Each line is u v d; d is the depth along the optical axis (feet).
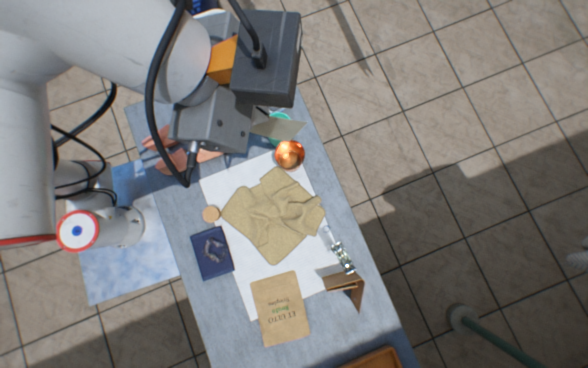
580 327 4.940
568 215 5.211
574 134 5.431
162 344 4.884
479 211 5.219
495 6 5.826
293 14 0.679
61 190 2.237
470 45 5.696
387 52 5.674
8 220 0.564
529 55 5.669
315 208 2.602
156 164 2.471
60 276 5.043
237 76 0.674
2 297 4.993
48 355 4.858
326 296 2.503
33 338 4.898
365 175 5.311
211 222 2.465
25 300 4.985
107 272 3.128
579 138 5.420
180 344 4.885
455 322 4.785
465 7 5.816
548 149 5.388
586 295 5.014
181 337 4.901
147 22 0.586
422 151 5.387
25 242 0.598
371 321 2.474
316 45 5.689
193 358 4.849
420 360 4.854
